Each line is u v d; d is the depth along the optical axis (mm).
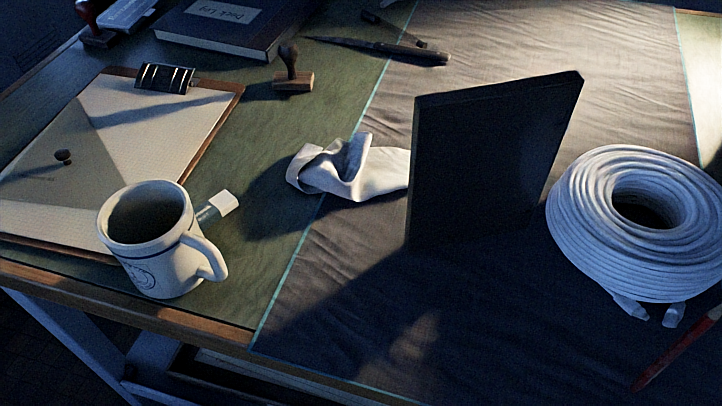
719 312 309
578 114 648
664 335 447
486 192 462
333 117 657
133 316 481
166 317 471
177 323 467
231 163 604
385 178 570
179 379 990
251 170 596
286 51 648
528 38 768
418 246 503
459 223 489
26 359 1354
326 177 549
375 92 688
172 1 871
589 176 496
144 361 1034
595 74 704
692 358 433
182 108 668
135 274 452
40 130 647
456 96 372
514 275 491
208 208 540
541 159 444
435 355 439
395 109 663
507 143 417
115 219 458
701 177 494
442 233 495
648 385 418
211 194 572
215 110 664
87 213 550
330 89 697
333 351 443
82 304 501
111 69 734
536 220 535
